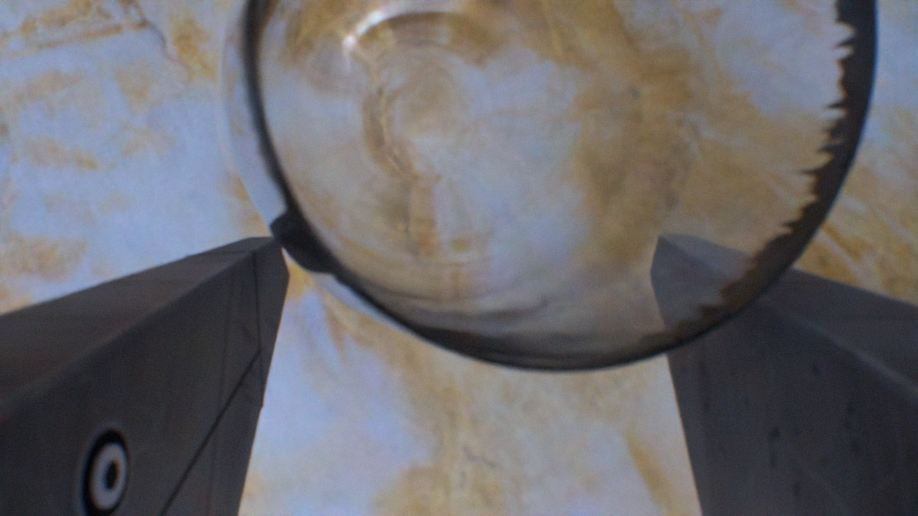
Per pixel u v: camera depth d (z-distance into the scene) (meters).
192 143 0.309
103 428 0.064
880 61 0.299
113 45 0.331
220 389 0.094
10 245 0.299
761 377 0.080
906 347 0.062
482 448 0.256
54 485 0.056
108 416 0.065
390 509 0.251
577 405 0.259
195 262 0.101
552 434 0.256
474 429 0.259
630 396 0.259
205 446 0.089
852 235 0.274
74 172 0.309
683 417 0.109
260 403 0.112
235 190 0.300
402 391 0.265
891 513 0.055
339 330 0.275
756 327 0.081
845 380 0.062
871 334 0.066
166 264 0.099
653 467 0.250
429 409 0.262
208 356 0.090
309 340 0.275
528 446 0.255
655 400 0.258
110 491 0.064
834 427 0.064
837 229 0.275
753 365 0.082
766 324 0.078
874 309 0.074
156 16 0.335
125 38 0.332
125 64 0.327
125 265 0.292
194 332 0.085
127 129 0.314
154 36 0.331
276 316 0.121
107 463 0.063
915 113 0.290
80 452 0.060
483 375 0.265
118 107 0.319
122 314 0.074
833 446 0.064
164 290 0.084
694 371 0.103
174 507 0.079
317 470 0.258
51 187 0.307
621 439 0.254
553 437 0.256
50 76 0.327
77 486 0.060
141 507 0.071
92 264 0.293
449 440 0.258
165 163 0.307
